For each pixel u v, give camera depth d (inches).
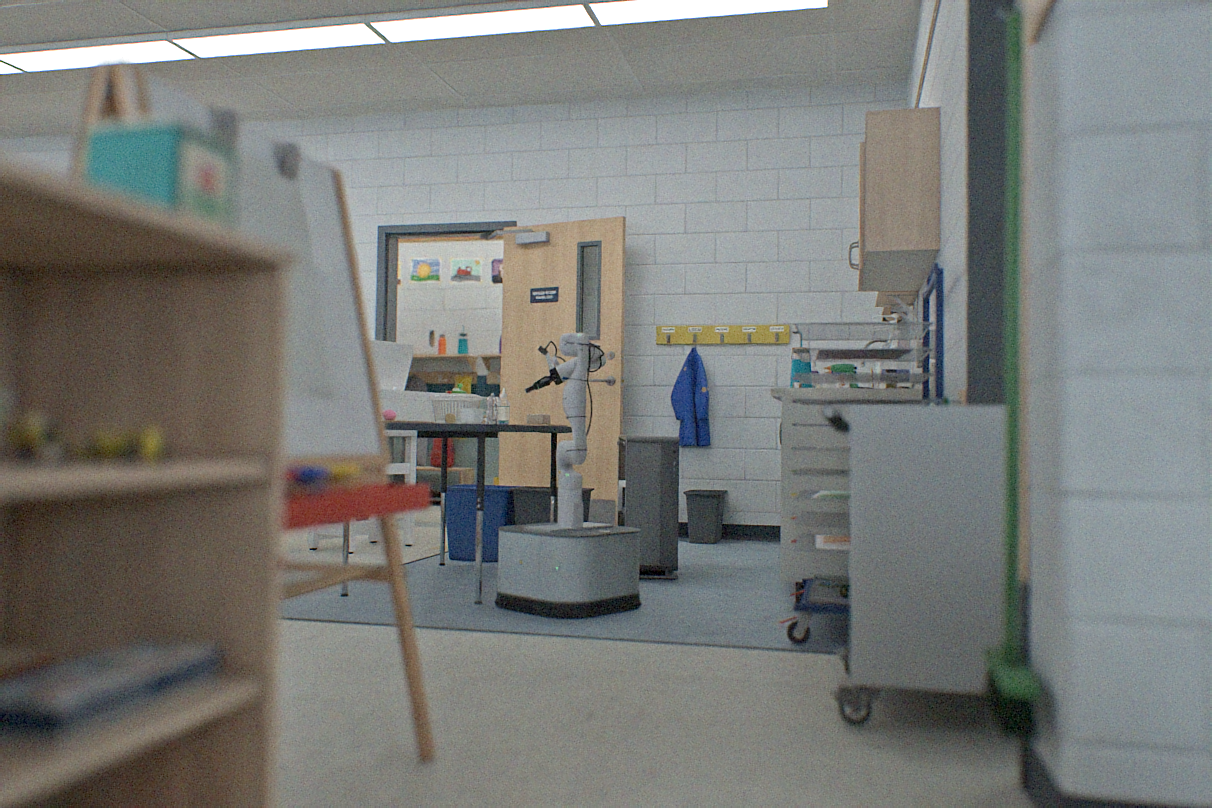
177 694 45.71
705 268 258.20
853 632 91.98
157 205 45.00
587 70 245.14
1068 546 64.97
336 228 83.62
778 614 149.28
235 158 49.35
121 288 52.36
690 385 253.54
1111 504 64.34
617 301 250.99
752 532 252.44
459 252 366.92
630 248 262.99
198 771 50.12
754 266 255.32
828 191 251.86
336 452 75.92
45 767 36.32
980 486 89.74
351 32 218.93
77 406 52.67
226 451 50.53
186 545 50.82
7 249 47.61
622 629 136.13
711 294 257.69
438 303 367.98
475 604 153.98
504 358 266.37
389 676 108.36
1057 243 66.76
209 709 45.46
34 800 52.24
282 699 98.57
